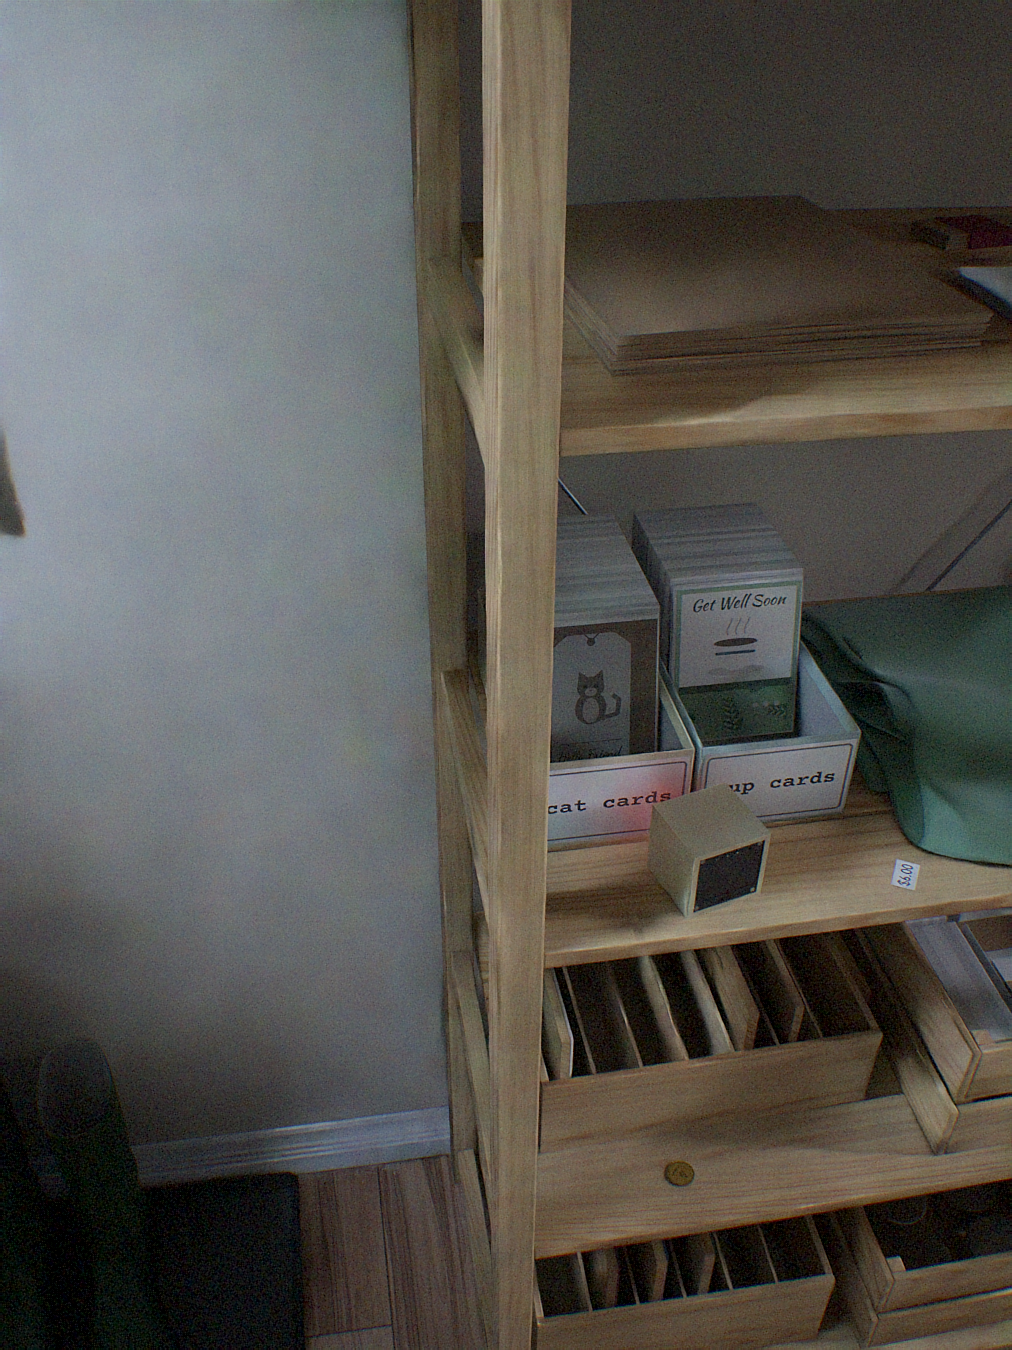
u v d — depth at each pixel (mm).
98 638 1175
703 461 1172
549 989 1166
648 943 873
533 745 748
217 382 1050
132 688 1213
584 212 901
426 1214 1647
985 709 1033
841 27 964
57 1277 1530
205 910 1400
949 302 730
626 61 954
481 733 1317
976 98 1013
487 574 715
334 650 1226
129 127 923
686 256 804
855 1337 1406
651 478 1173
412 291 1033
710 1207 1124
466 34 925
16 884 1333
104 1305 1454
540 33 522
